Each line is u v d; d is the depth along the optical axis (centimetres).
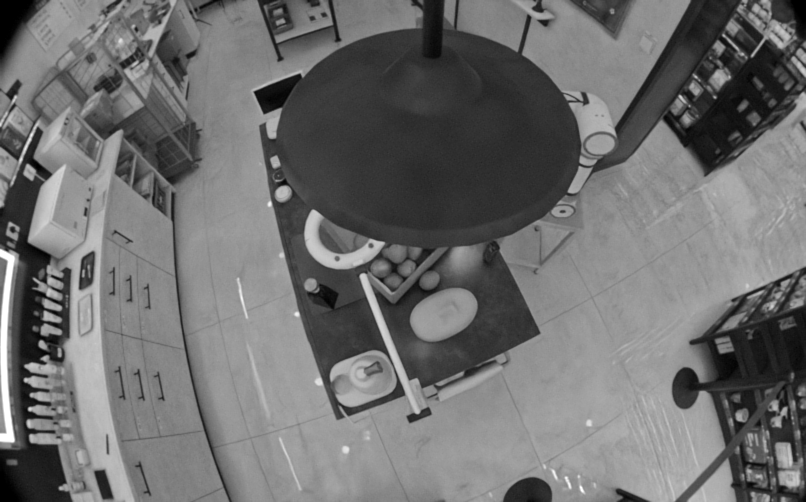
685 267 200.0
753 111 156.1
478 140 17.6
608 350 181.4
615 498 145.8
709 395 163.7
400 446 165.6
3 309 67.3
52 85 107.9
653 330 184.3
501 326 105.1
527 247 207.1
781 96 115.8
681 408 161.9
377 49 21.5
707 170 229.3
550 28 167.1
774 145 266.6
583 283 197.6
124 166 164.2
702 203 221.7
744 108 163.0
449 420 170.6
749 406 139.6
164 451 114.7
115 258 131.4
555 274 200.2
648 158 237.5
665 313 188.1
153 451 107.2
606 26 125.9
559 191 17.9
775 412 107.6
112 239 131.9
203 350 184.4
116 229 137.3
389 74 18.1
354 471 160.2
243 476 156.2
